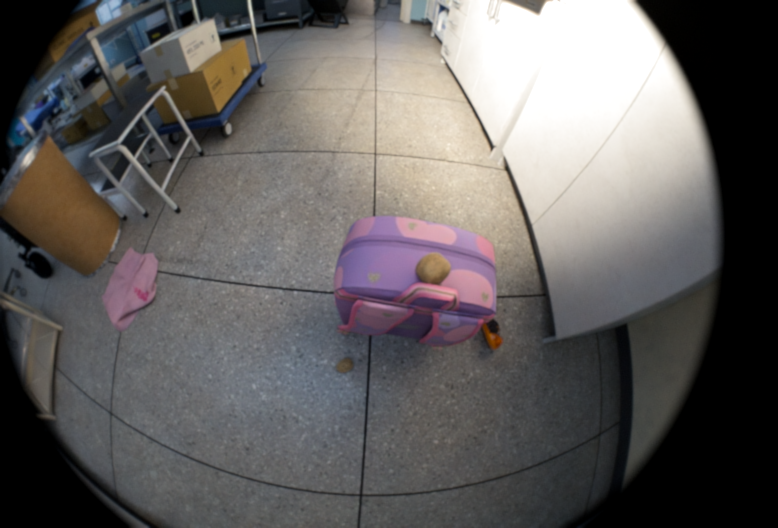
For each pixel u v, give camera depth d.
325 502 0.445
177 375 0.609
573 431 0.494
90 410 0.444
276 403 0.604
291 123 1.218
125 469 0.360
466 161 1.101
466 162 1.098
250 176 1.024
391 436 0.564
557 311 0.625
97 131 1.003
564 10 0.391
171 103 0.798
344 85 1.446
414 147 1.131
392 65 1.664
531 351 0.673
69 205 0.533
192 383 0.604
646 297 0.289
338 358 0.681
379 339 0.712
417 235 0.402
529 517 0.334
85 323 0.631
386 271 0.377
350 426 0.580
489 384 0.631
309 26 2.427
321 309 0.754
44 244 0.451
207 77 0.853
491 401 0.602
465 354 0.684
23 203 0.300
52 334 0.535
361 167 1.051
